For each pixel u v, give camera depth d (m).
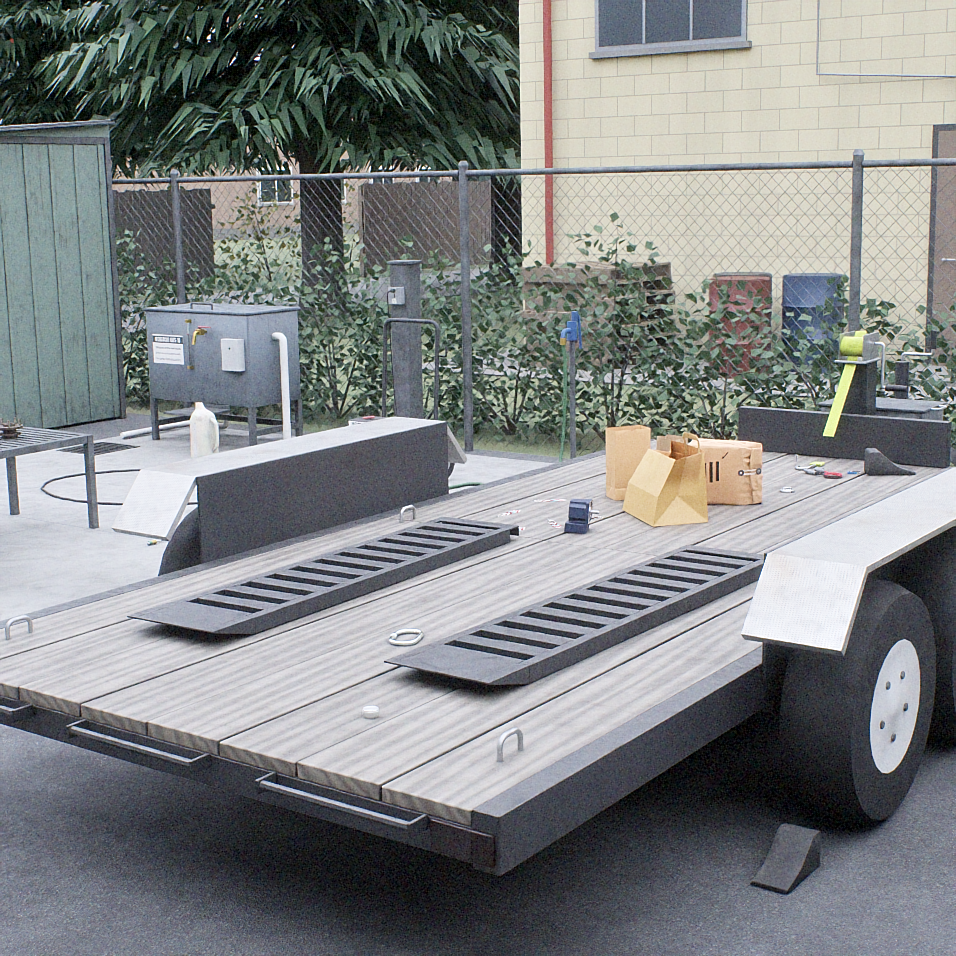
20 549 7.723
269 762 3.484
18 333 11.226
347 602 4.737
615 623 4.277
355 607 4.704
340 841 4.213
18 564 7.412
